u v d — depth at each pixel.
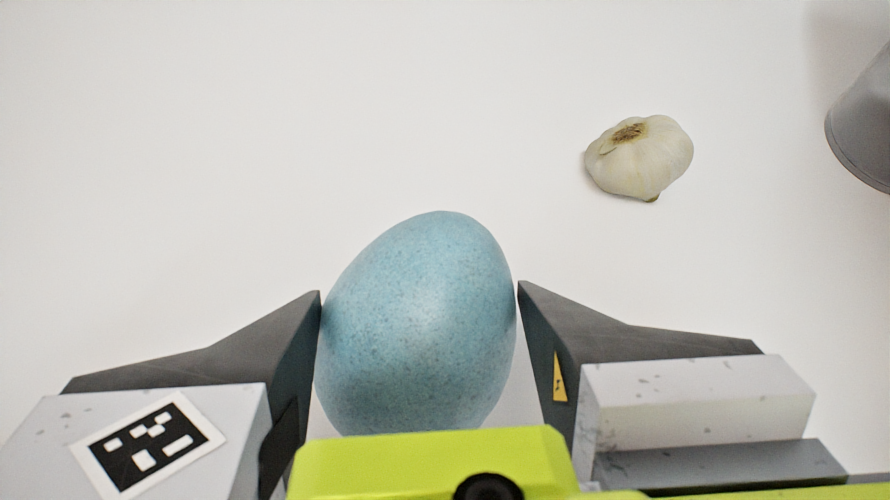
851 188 0.302
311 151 0.295
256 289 0.258
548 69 0.331
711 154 0.308
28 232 0.265
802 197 0.297
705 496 0.093
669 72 0.335
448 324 0.144
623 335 0.120
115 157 0.287
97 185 0.279
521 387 0.243
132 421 0.093
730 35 0.352
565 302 0.144
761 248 0.282
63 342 0.242
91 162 0.285
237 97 0.310
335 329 0.153
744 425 0.100
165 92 0.309
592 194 0.292
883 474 0.102
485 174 0.294
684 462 0.098
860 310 0.268
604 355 0.112
